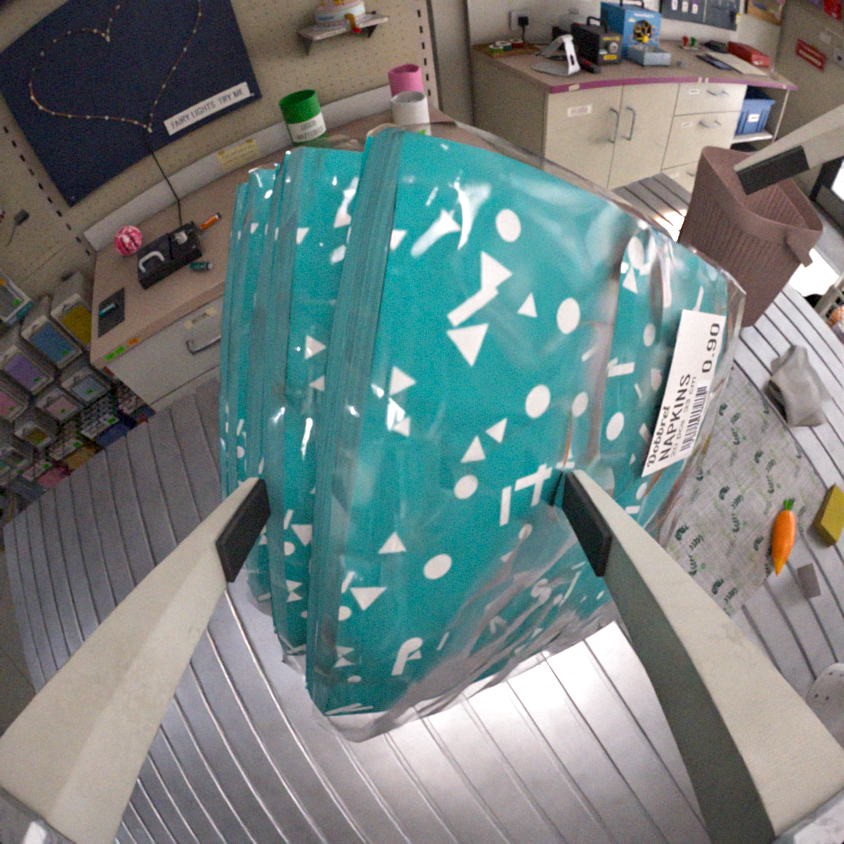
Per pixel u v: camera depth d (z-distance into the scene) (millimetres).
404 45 855
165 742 520
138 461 756
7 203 633
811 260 510
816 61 1207
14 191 626
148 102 675
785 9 1104
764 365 709
